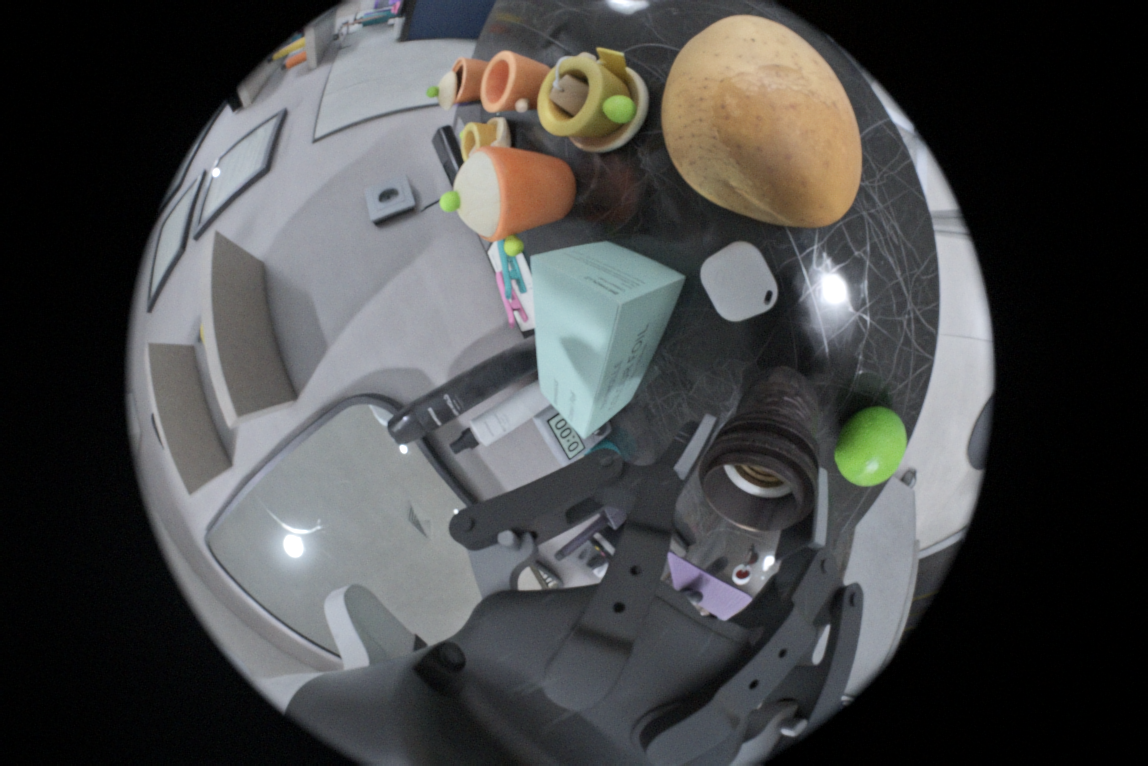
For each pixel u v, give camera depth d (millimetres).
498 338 359
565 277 96
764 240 58
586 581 529
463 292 322
